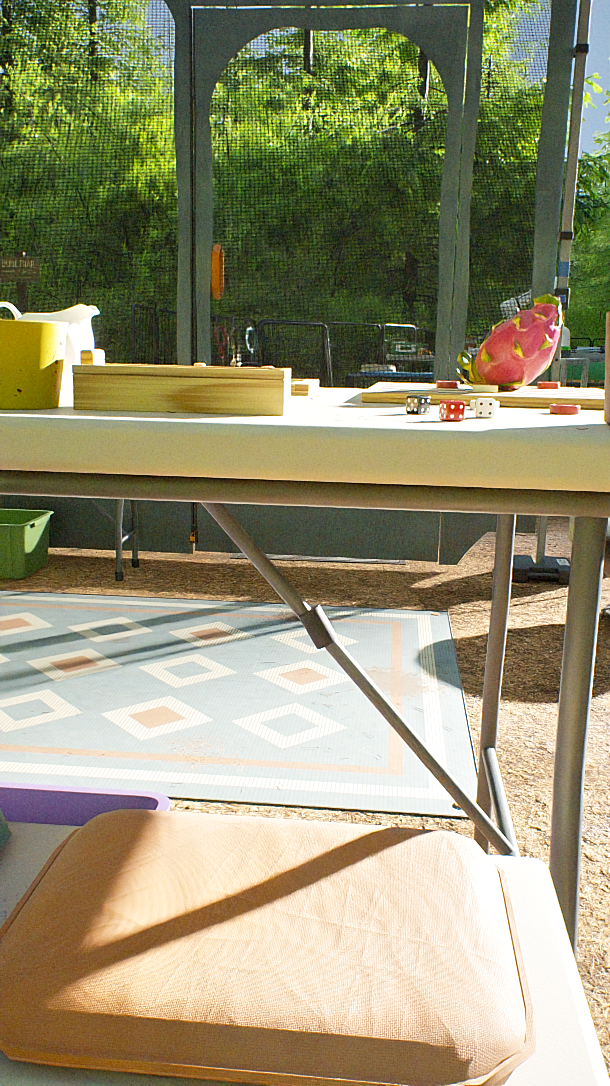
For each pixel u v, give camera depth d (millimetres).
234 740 1904
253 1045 461
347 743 1902
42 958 508
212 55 3141
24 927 540
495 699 1340
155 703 2089
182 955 515
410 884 589
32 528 3188
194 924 544
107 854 612
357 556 3459
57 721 1980
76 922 540
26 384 743
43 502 3526
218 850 622
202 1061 456
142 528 3518
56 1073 469
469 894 580
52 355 753
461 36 3060
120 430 689
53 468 702
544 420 773
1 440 698
